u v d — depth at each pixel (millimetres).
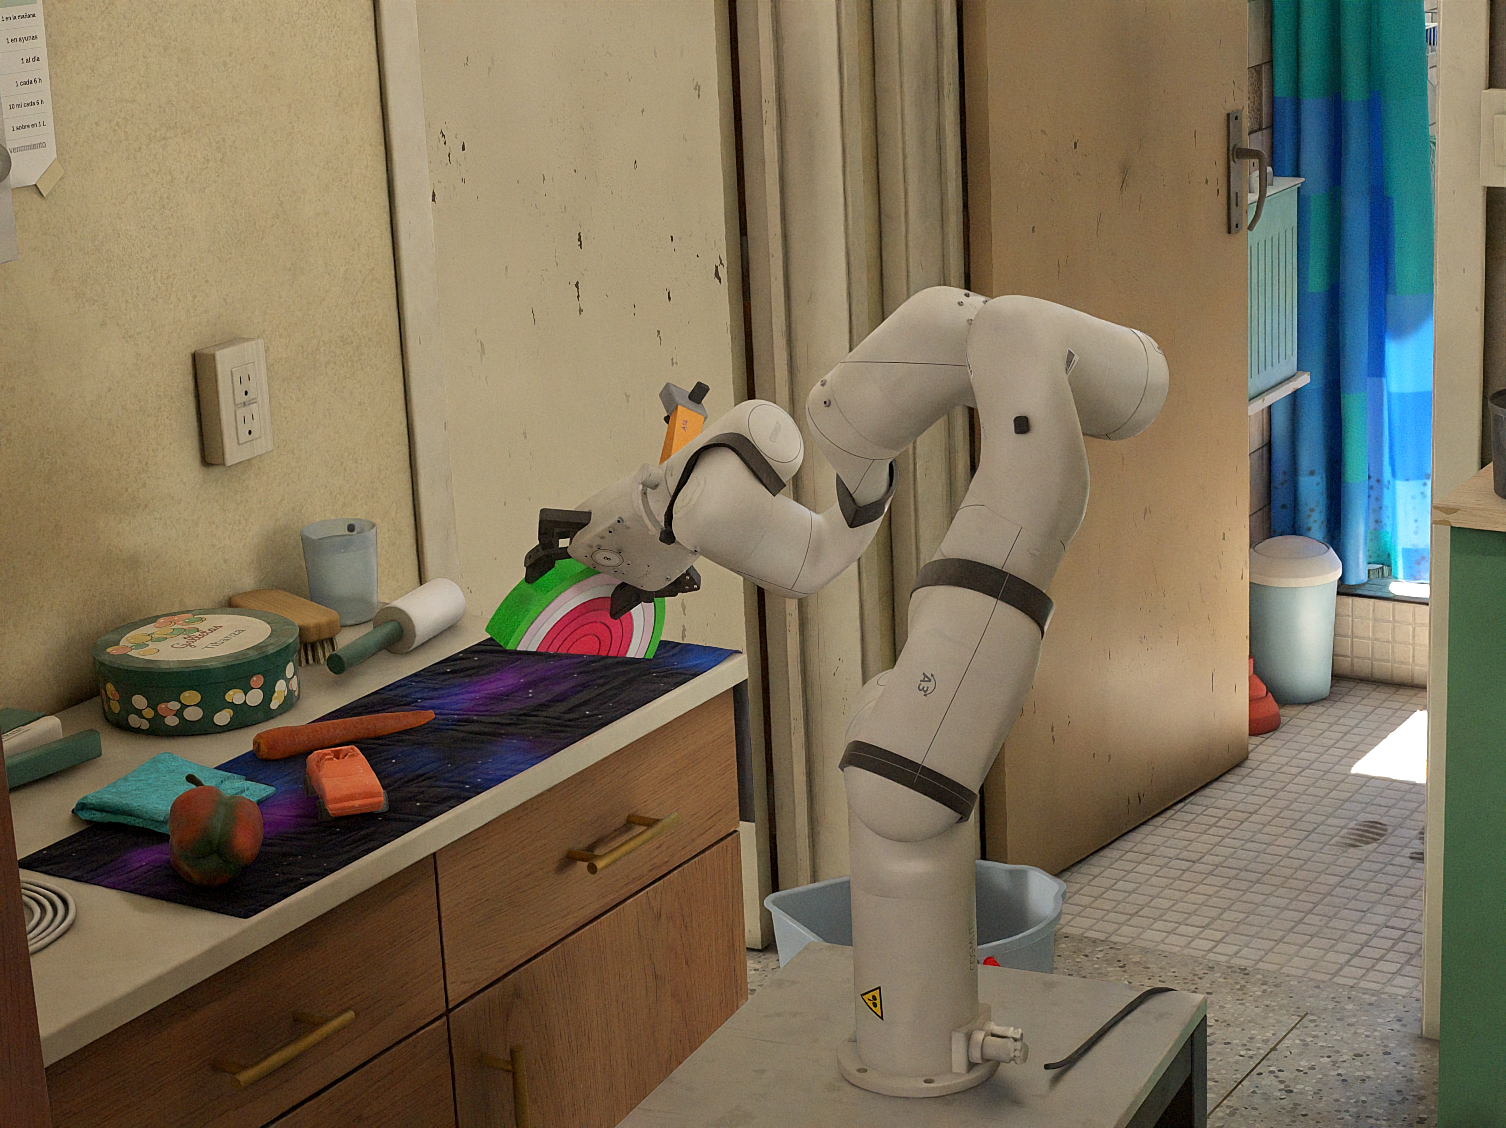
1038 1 4144
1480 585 3257
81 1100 2141
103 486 2809
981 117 4093
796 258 3998
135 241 2810
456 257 4229
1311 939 4252
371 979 2420
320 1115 2382
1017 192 4168
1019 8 4109
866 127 3975
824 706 4168
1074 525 2141
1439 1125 3459
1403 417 5193
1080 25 4238
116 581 2838
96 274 2771
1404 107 5039
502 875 2563
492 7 4086
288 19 2962
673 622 4211
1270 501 5378
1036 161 4196
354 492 3132
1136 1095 2221
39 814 2516
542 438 4239
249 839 2305
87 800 2481
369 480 3152
